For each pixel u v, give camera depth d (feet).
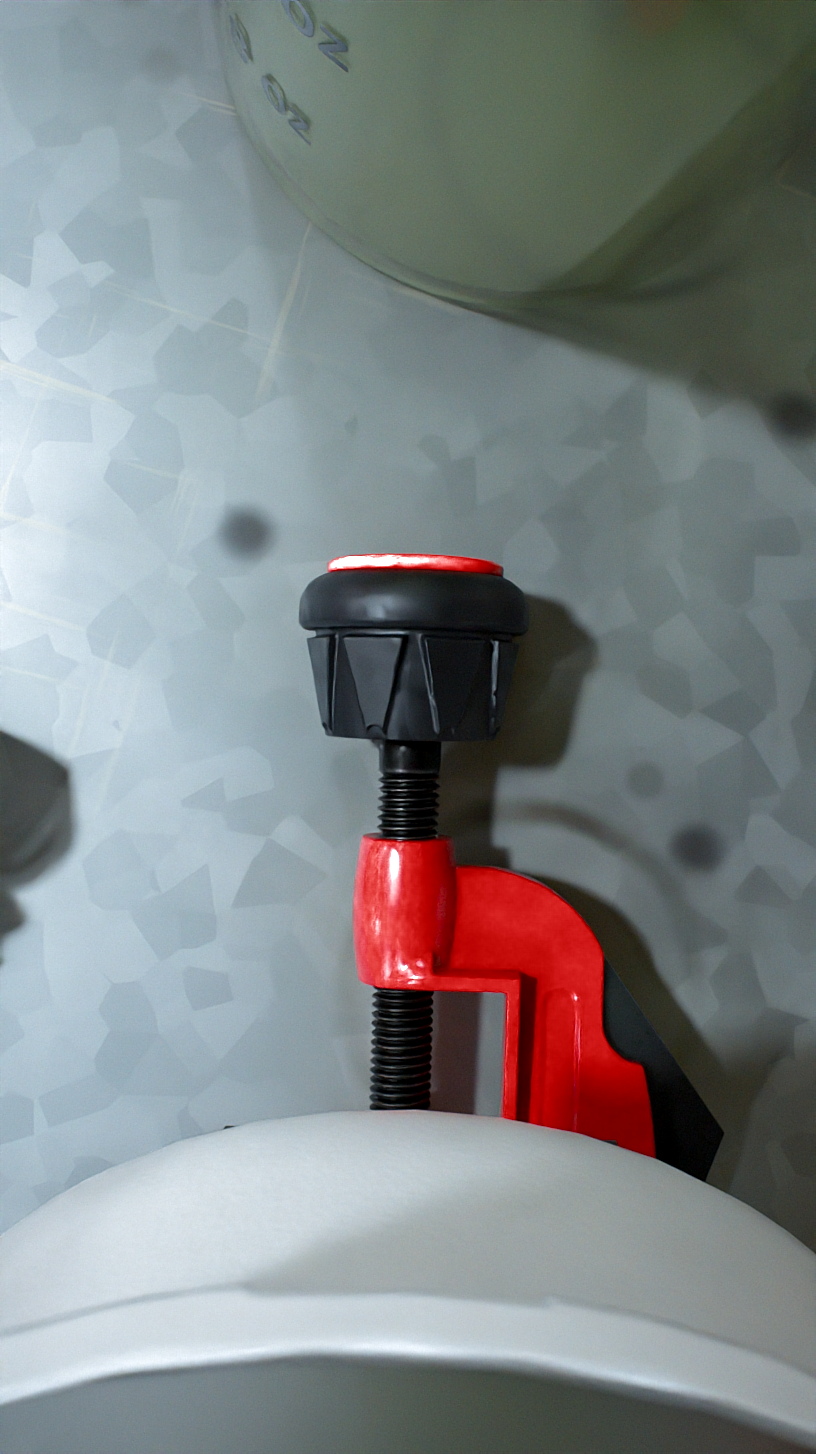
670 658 0.740
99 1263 0.245
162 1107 0.705
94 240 0.714
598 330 0.741
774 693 0.746
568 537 0.736
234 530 0.716
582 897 0.732
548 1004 0.663
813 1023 0.743
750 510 0.747
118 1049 0.704
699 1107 0.673
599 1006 0.661
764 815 0.743
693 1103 0.673
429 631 0.617
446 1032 0.722
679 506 0.743
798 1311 0.247
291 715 0.718
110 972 0.705
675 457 0.744
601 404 0.740
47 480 0.708
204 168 0.721
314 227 0.726
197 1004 0.709
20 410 0.707
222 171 0.722
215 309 0.719
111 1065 0.703
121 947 0.705
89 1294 0.234
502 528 0.732
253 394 0.720
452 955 0.662
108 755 0.707
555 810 0.731
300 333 0.724
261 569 0.718
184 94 0.721
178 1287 0.227
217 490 0.717
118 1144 0.703
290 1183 0.261
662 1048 0.672
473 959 0.662
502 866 0.727
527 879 0.663
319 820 0.718
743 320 0.750
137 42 0.719
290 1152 0.276
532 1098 0.660
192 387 0.717
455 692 0.623
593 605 0.737
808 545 0.750
